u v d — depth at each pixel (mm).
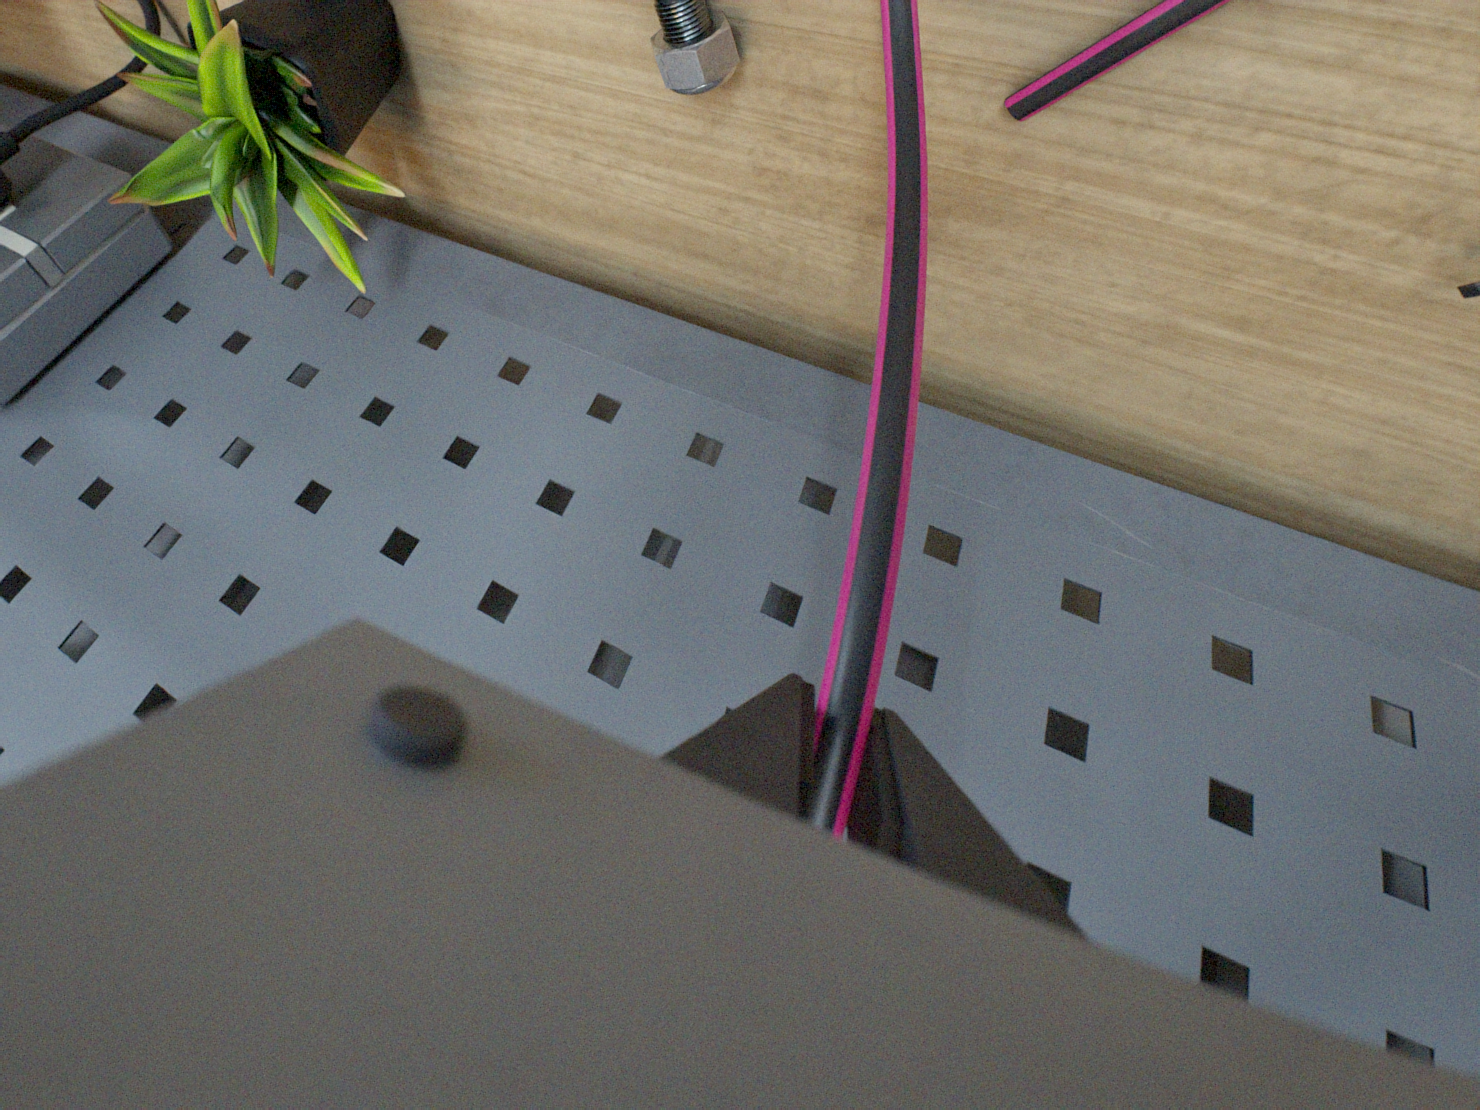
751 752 83
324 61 253
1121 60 166
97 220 314
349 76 269
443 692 51
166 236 349
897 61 154
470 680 54
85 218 309
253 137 265
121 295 336
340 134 272
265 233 293
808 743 92
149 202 299
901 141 147
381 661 53
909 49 153
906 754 92
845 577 108
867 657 101
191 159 281
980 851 73
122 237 327
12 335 295
